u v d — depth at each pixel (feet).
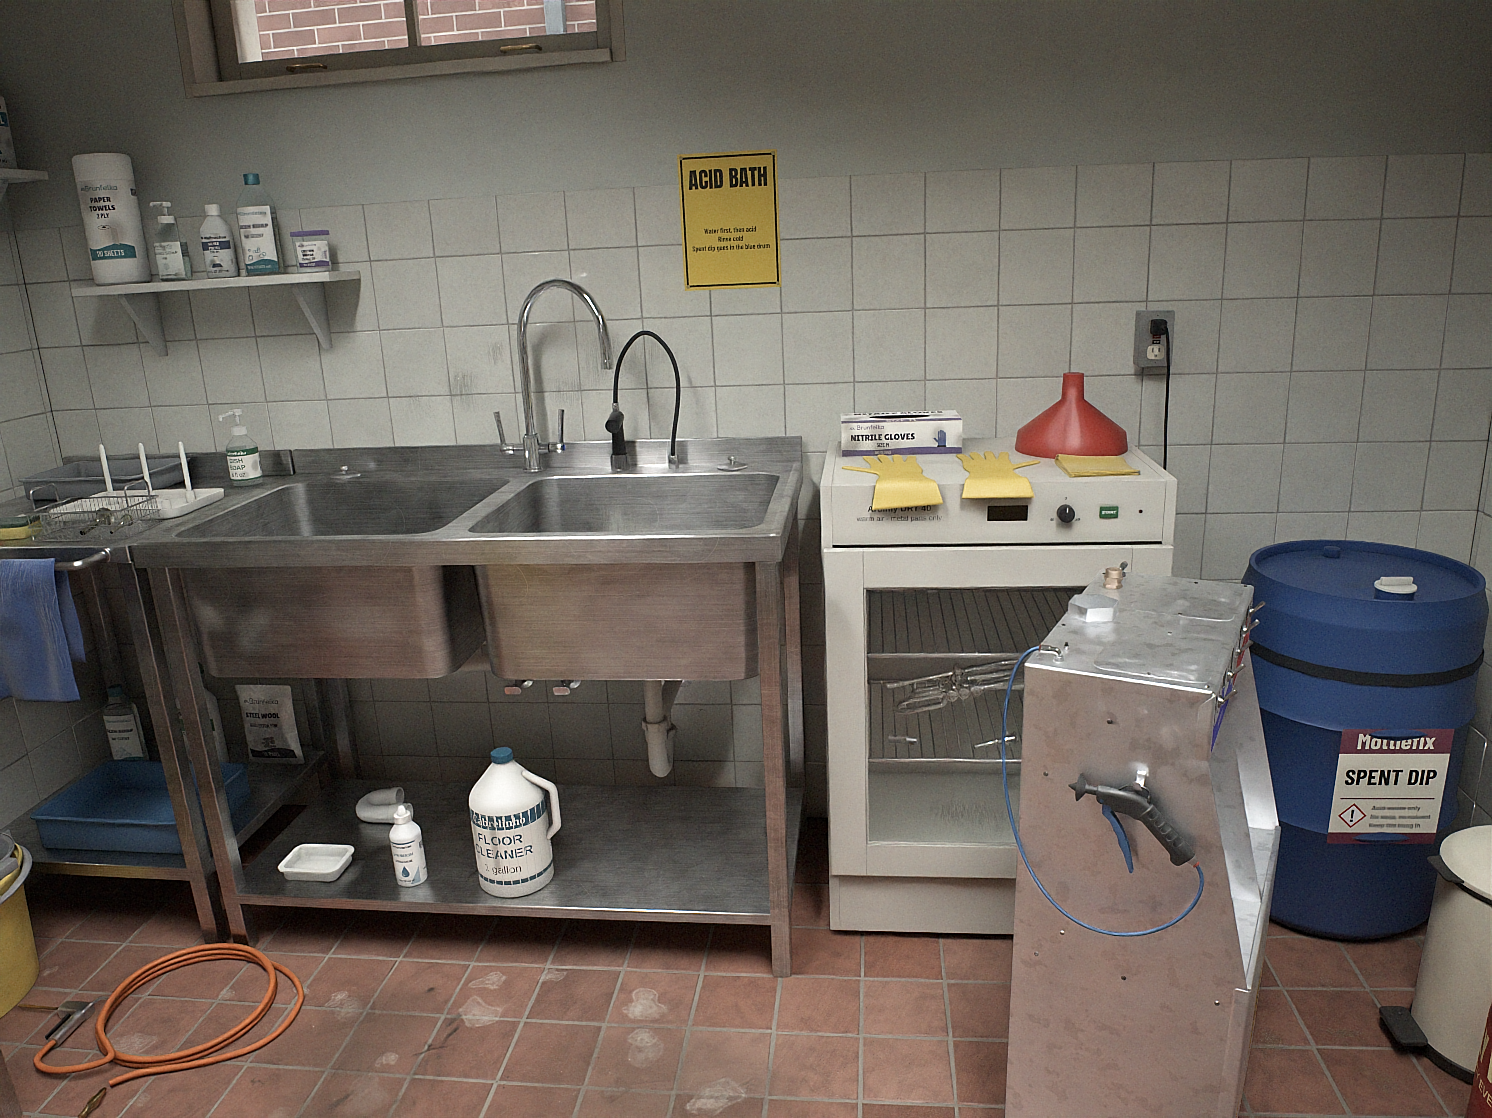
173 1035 6.442
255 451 7.874
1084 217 7.098
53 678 6.331
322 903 7.024
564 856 7.391
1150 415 7.429
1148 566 6.086
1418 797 6.364
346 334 7.918
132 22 7.415
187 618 6.614
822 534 6.326
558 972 6.923
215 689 8.962
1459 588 6.448
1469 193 6.770
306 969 7.035
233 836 7.062
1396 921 6.659
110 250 7.492
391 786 8.482
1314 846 6.638
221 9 7.635
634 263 7.528
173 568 6.483
